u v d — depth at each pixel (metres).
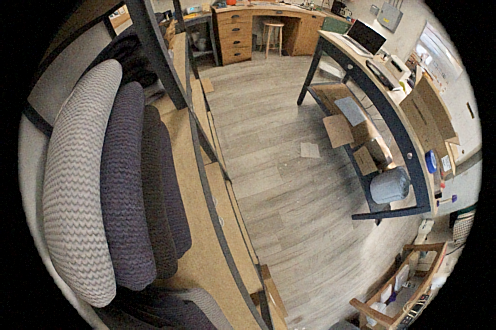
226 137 1.357
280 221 1.081
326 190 1.171
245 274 0.491
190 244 0.185
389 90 0.476
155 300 0.091
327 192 1.164
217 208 0.606
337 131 1.050
